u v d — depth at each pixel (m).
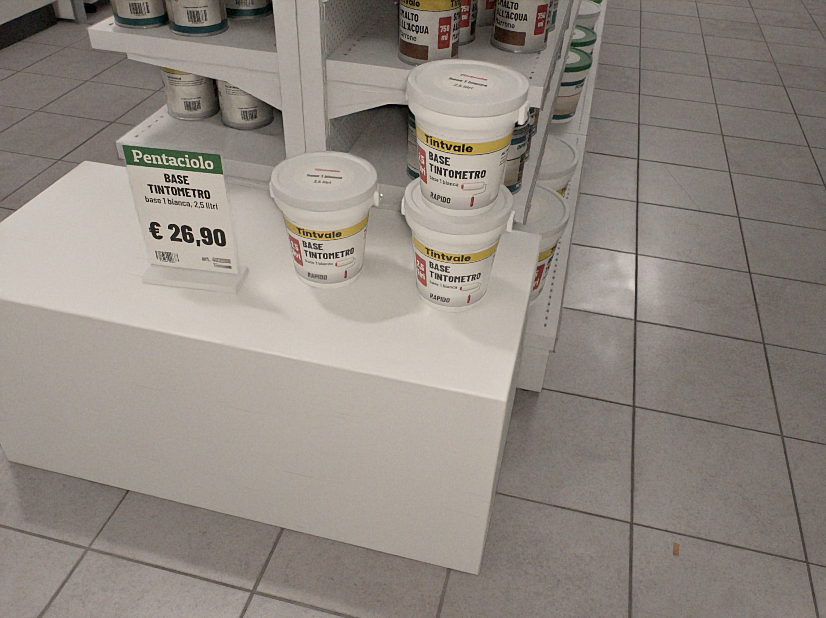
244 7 1.345
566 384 1.565
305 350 0.995
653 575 1.212
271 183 1.025
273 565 1.198
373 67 1.199
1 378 1.184
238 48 1.237
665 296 1.831
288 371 1.003
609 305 1.792
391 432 1.029
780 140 2.599
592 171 2.353
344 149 1.411
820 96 2.952
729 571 1.223
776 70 3.173
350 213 1.010
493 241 1.006
